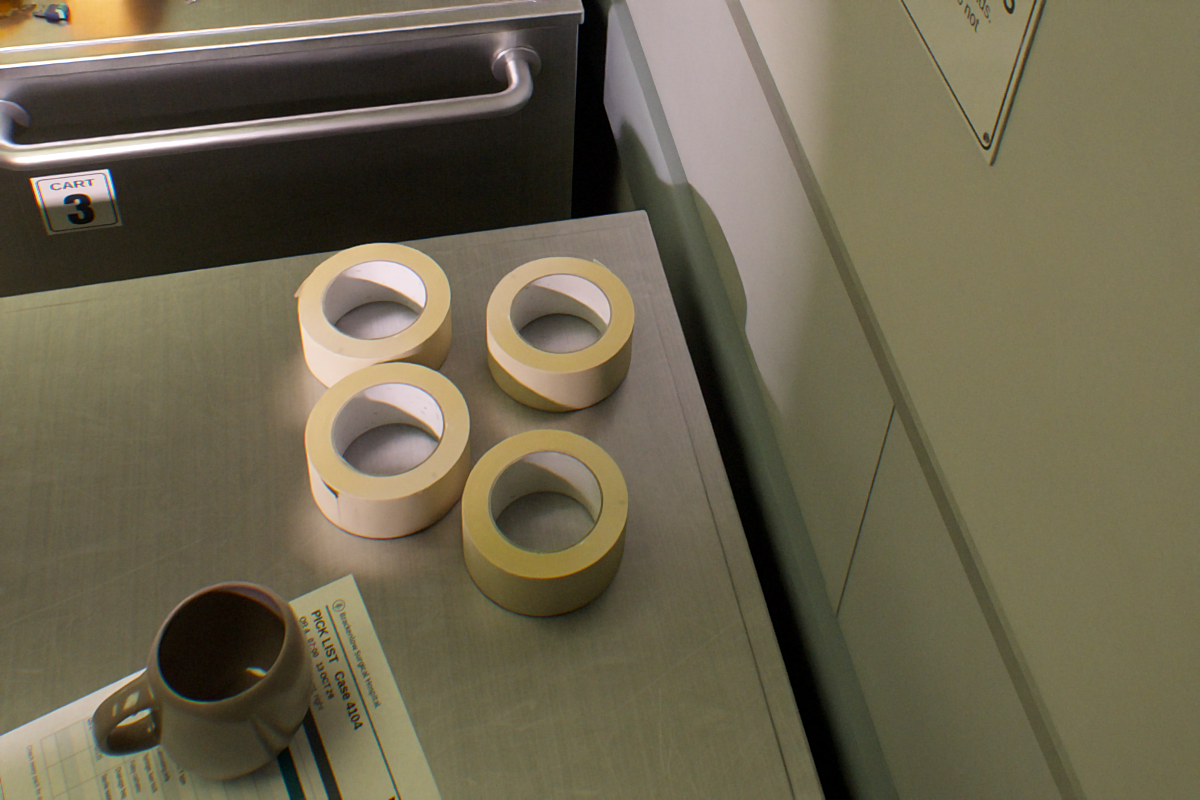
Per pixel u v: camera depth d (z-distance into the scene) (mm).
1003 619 820
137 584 1056
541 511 1111
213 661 1004
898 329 924
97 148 1440
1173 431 629
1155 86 609
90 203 1571
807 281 1093
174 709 903
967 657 880
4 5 1481
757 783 984
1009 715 832
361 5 1515
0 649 1022
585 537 1042
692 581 1079
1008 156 746
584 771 982
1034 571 778
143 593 1052
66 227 1587
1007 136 744
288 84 1524
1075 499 723
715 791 978
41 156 1430
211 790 963
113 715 907
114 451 1130
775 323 1189
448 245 1296
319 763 976
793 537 1165
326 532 1090
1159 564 656
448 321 1186
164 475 1117
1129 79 628
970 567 851
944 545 892
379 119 1493
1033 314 740
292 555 1076
